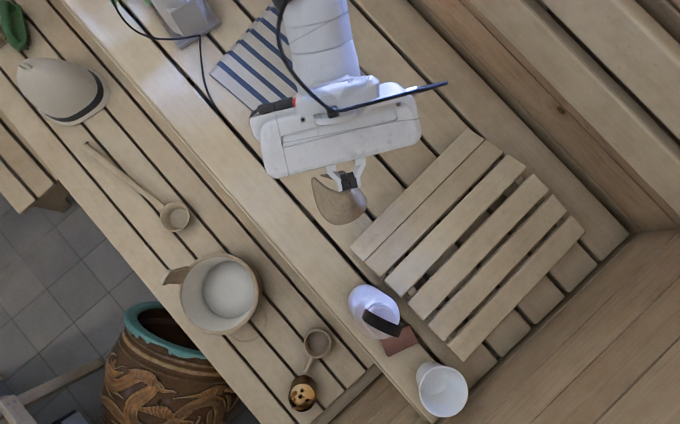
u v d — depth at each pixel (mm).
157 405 1302
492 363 824
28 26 1367
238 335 1265
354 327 830
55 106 1231
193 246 1293
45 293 1835
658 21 528
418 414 903
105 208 1304
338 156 503
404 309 834
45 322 1821
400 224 797
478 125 876
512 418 664
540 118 848
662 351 553
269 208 854
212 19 883
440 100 881
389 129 493
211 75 880
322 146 493
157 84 881
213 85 882
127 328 1381
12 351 1807
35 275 1843
